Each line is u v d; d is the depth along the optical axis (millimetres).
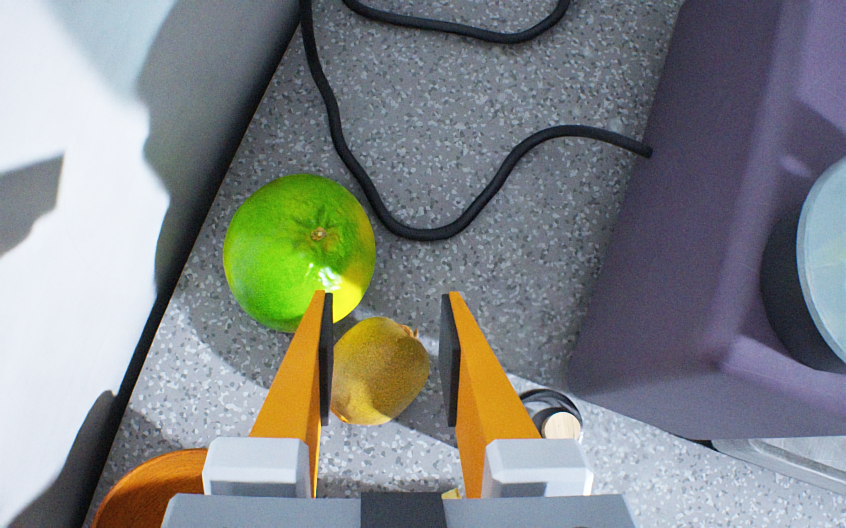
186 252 457
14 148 222
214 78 385
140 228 365
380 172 453
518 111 468
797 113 264
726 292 252
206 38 350
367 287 406
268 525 113
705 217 291
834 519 439
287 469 127
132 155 321
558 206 459
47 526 365
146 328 432
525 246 452
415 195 452
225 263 385
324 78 441
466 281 445
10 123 214
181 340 423
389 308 438
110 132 290
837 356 225
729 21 348
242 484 125
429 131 460
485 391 163
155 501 383
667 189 359
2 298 248
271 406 153
